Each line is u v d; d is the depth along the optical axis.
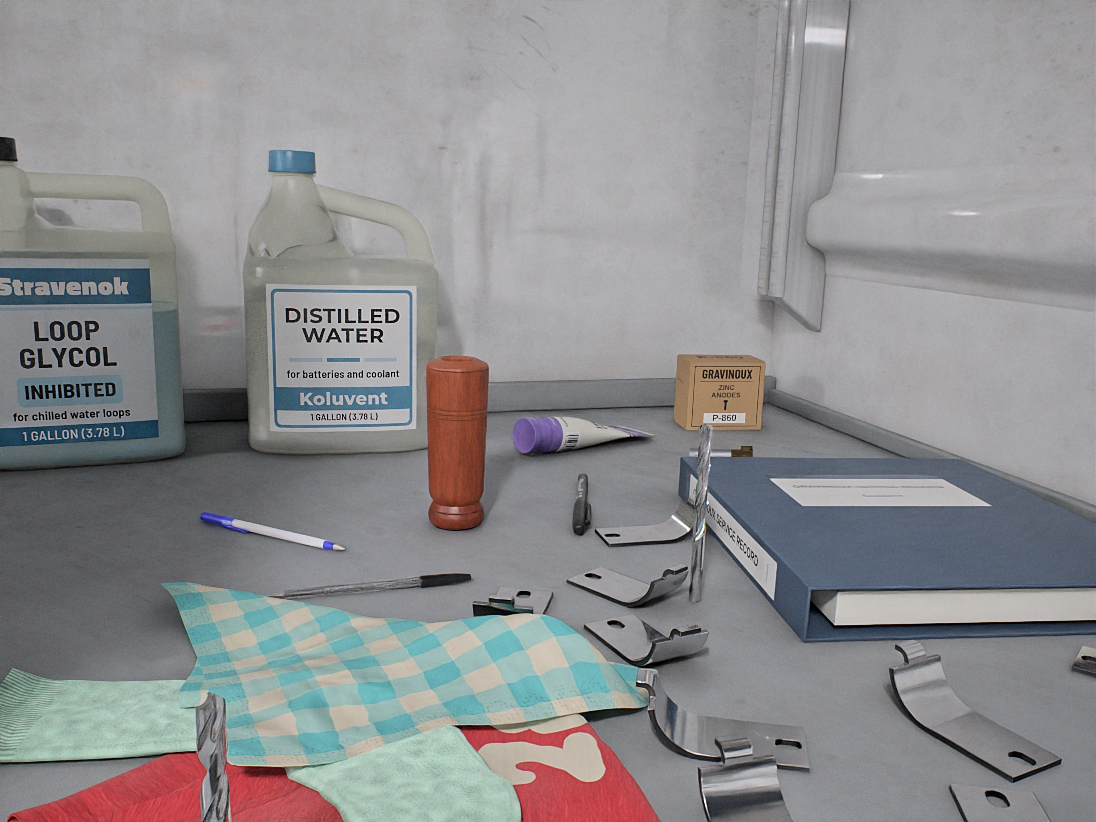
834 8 1.083
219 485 0.835
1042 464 0.844
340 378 0.932
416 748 0.402
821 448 1.036
